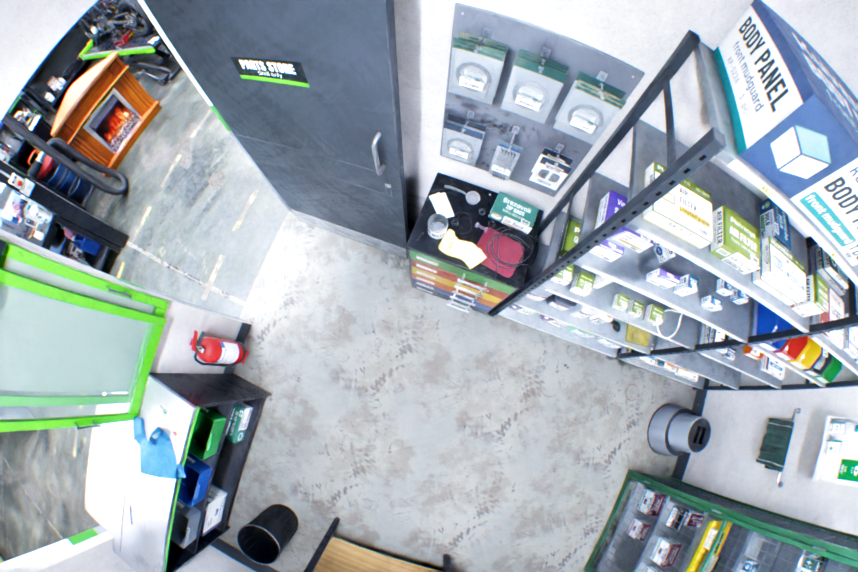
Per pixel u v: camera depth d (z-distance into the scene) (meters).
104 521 1.008
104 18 1.882
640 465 2.068
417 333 2.275
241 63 0.858
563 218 1.483
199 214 2.444
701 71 0.477
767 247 0.664
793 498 0.877
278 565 1.834
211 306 2.274
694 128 0.740
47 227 1.480
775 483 1.061
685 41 0.500
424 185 1.772
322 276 2.348
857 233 0.308
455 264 1.484
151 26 2.213
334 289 2.329
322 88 0.912
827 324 0.602
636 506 1.874
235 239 2.398
